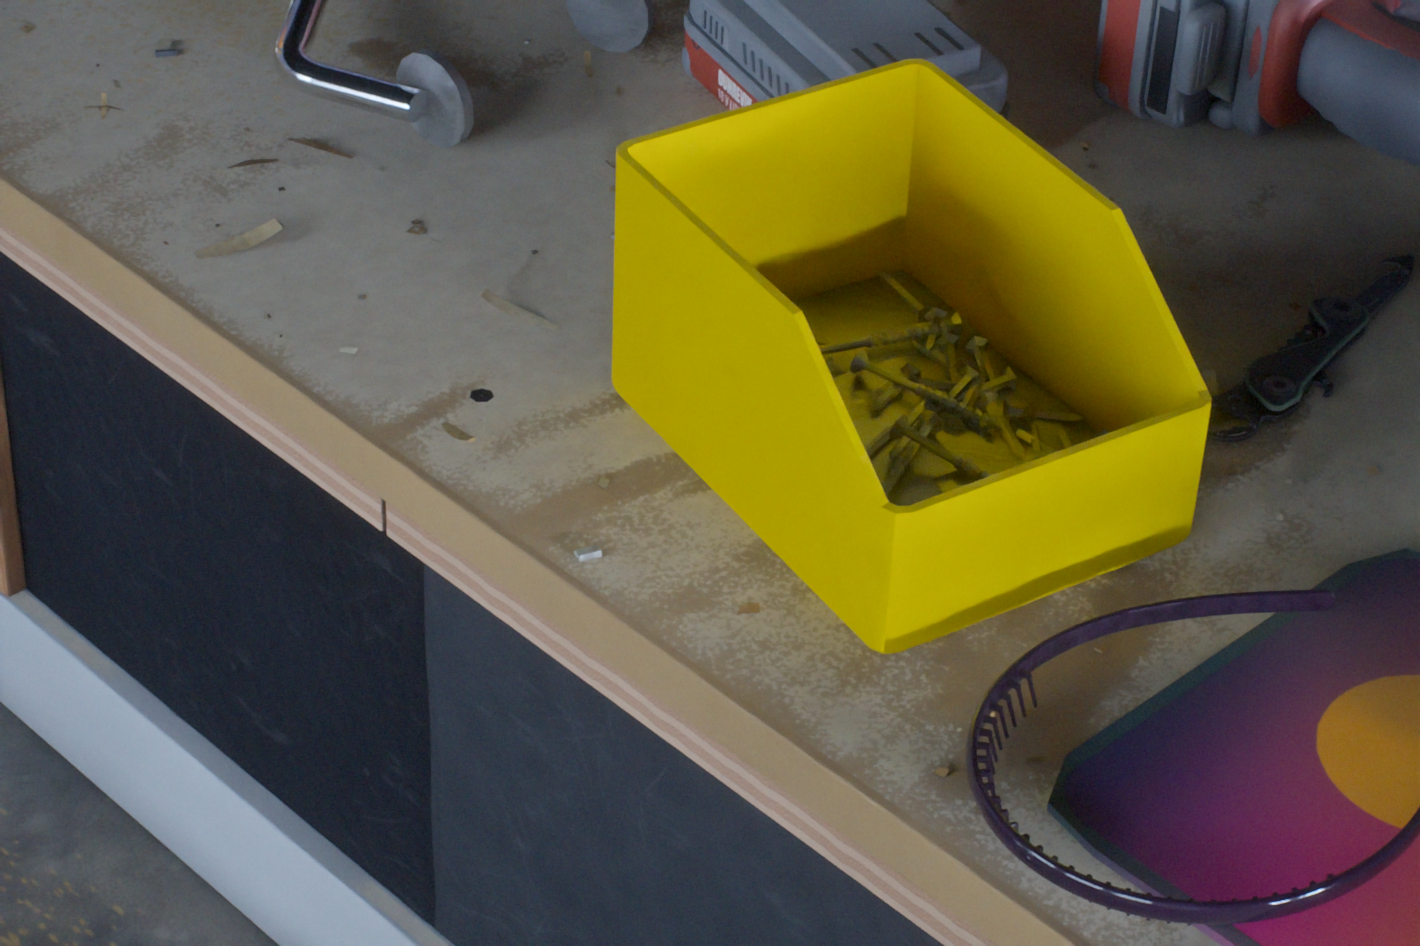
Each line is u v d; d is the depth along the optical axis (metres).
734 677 0.880
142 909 2.123
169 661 2.092
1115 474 0.895
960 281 0.997
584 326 1.010
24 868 2.150
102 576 2.115
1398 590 0.913
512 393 0.980
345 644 1.906
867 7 1.085
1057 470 0.881
